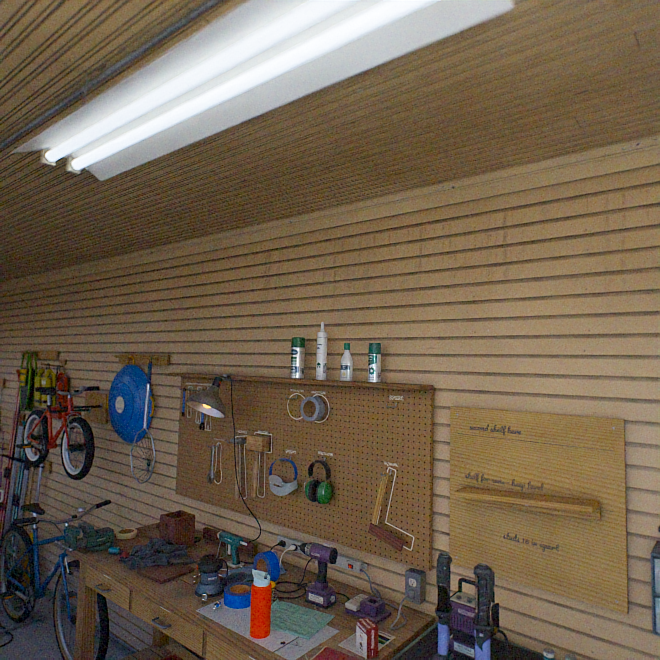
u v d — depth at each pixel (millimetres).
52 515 4093
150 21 1140
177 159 1915
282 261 2681
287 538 2455
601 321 1701
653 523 1565
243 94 1039
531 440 1791
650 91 1370
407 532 2056
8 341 4983
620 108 1462
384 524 2126
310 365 2491
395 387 2036
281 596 2111
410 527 2049
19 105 1540
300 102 1475
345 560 2225
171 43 1217
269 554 2231
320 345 2347
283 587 2197
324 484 2269
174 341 3238
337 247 2445
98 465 3698
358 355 2321
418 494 2038
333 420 2339
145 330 3446
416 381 2118
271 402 2600
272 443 2572
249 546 2563
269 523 2584
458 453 1957
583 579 1654
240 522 2724
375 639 1688
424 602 2021
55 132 1218
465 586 1918
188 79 961
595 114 1500
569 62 1255
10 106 1543
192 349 3102
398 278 2217
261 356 2721
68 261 3988
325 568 2060
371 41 852
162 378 3282
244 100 1053
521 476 1802
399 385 2026
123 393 3398
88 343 3958
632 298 1649
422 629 1896
